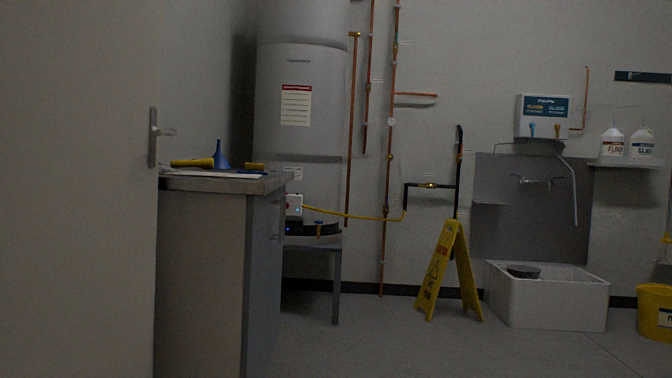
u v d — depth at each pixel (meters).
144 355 1.350
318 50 3.049
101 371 1.079
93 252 1.013
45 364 0.851
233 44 3.346
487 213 3.747
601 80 3.681
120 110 1.110
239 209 1.516
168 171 1.696
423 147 3.732
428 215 3.765
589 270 3.774
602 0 3.643
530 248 3.760
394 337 2.923
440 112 3.714
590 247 3.763
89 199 0.984
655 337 3.085
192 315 1.539
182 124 2.384
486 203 3.531
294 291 3.767
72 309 0.937
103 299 1.072
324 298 3.629
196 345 1.545
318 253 3.796
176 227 1.522
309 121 3.066
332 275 3.806
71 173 0.908
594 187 3.733
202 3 2.595
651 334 3.101
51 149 0.836
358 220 3.775
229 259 1.526
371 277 3.802
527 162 3.718
